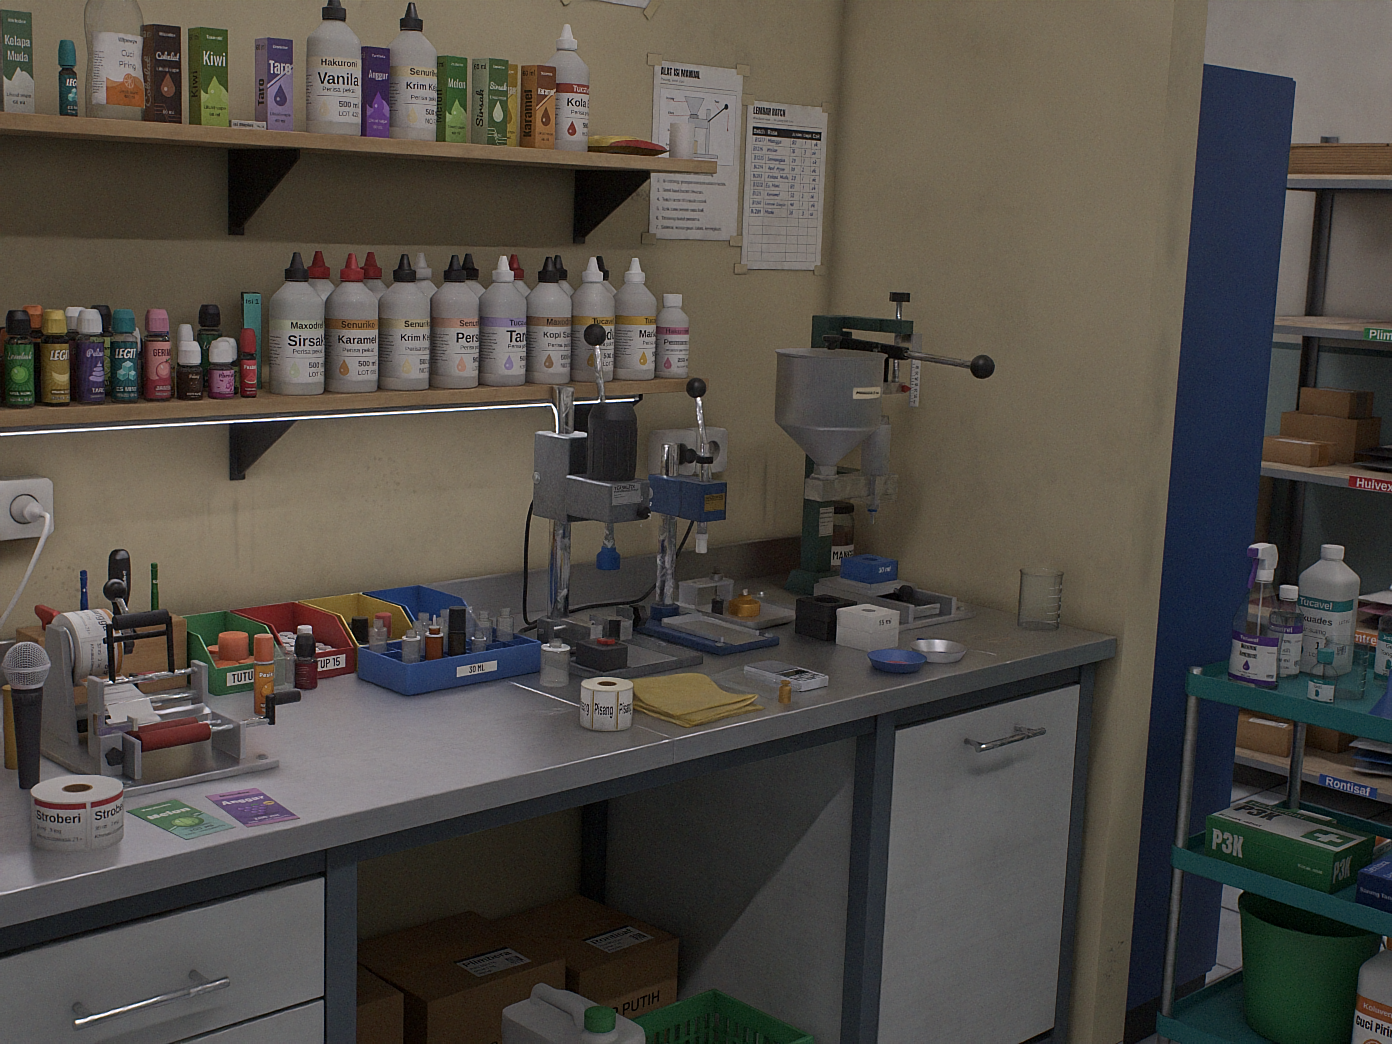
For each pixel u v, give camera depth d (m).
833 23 3.303
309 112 2.424
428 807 2.041
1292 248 5.141
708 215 3.157
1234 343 3.257
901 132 3.240
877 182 3.291
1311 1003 3.069
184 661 2.444
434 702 2.423
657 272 3.097
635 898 3.099
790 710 2.450
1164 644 3.244
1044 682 2.912
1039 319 3.057
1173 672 3.280
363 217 2.679
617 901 3.136
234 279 2.549
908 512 3.307
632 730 2.326
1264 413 3.374
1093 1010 3.101
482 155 2.567
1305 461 4.752
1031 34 3.019
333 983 2.023
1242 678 3.071
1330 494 5.123
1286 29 5.096
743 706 2.429
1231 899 4.155
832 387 2.870
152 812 1.943
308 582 2.707
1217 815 3.127
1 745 2.163
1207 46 5.280
